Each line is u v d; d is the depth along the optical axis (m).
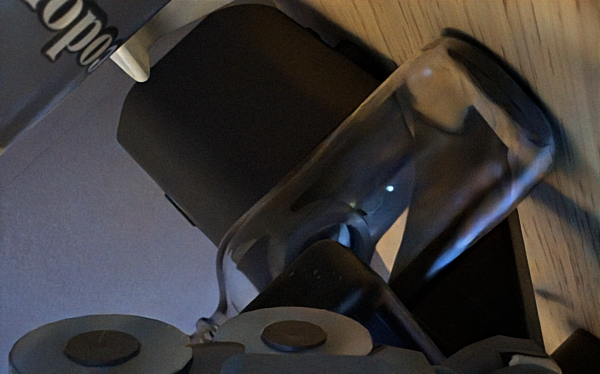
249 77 0.334
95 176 0.400
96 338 0.150
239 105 0.329
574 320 0.385
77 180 0.395
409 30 0.280
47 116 0.362
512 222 0.287
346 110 0.310
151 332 0.153
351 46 0.336
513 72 0.241
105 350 0.147
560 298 0.377
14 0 0.123
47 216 0.397
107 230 0.424
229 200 0.312
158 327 0.155
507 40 0.229
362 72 0.324
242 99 0.330
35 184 0.383
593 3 0.183
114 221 0.423
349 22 0.323
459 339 0.266
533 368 0.181
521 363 0.186
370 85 0.318
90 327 0.154
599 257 0.298
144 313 0.475
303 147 0.308
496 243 0.278
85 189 0.401
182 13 0.226
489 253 0.277
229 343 0.151
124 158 0.405
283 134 0.314
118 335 0.151
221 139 0.325
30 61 0.129
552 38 0.208
